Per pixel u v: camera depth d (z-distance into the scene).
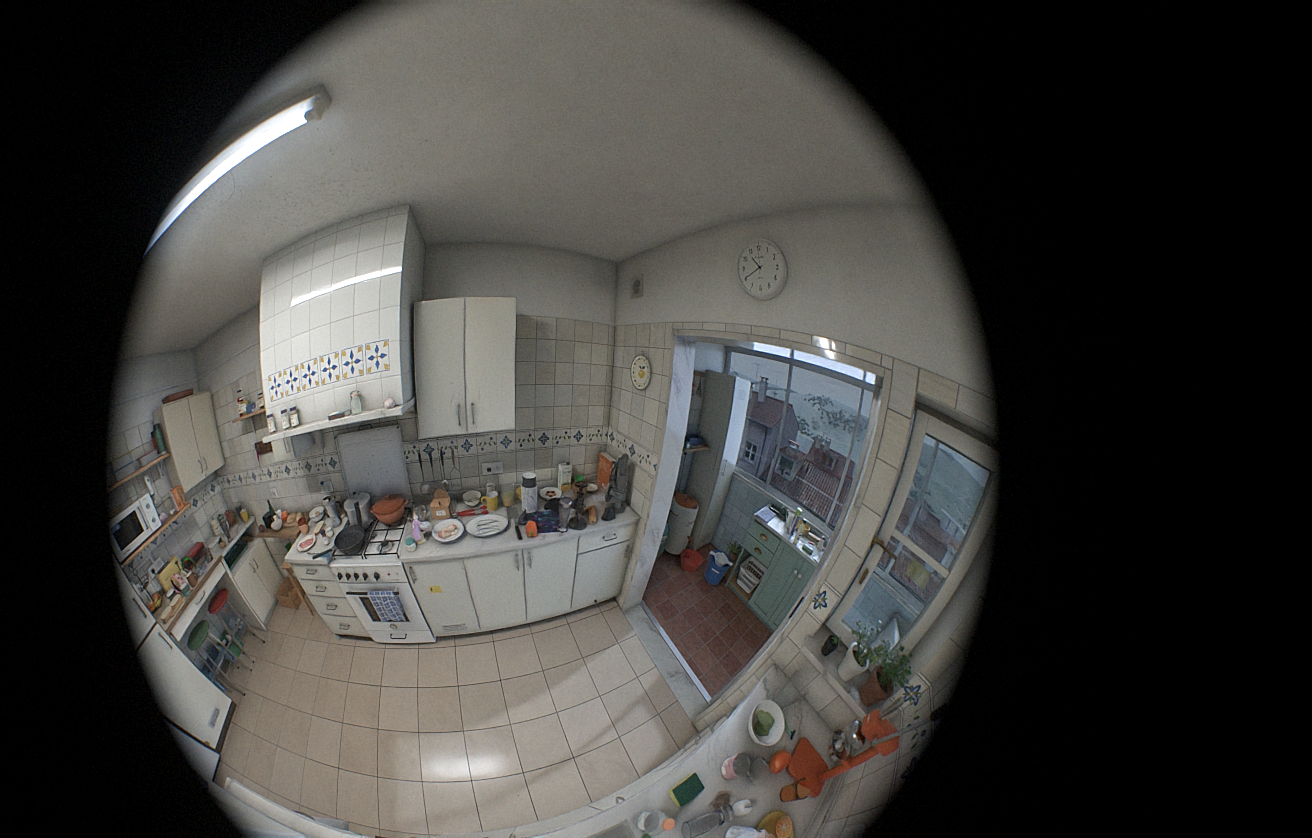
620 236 1.101
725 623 1.645
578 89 0.194
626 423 1.774
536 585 1.606
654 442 1.486
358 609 1.186
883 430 0.218
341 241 0.556
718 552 2.163
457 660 1.454
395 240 0.683
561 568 1.621
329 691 0.817
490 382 1.294
